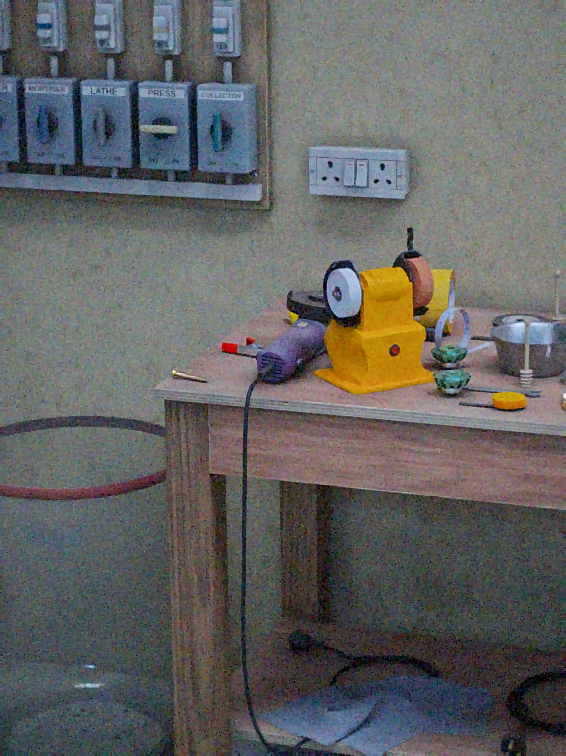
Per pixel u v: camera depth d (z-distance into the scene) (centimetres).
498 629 373.8
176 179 367.1
